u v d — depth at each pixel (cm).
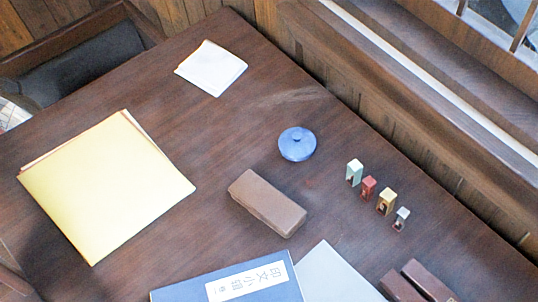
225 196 98.6
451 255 93.8
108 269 90.8
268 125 107.1
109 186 98.3
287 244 94.0
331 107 109.9
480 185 93.1
